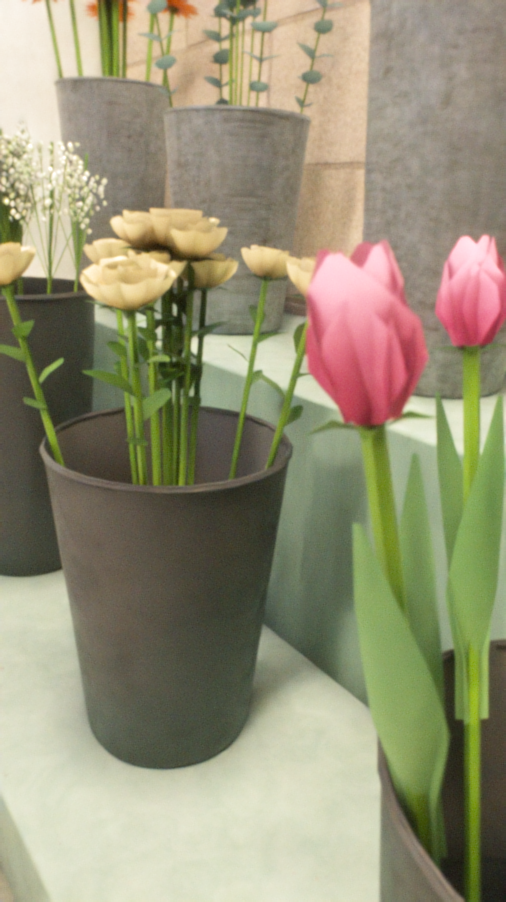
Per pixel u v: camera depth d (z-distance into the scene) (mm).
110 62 1107
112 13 1064
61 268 1546
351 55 931
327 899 454
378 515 209
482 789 384
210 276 475
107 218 1119
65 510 477
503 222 572
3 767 548
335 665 665
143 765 553
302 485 655
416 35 536
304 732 599
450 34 521
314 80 881
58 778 540
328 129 990
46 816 506
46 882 458
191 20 1208
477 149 546
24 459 760
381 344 178
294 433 650
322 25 856
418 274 599
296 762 566
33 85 1392
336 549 631
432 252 586
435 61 533
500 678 365
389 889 278
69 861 473
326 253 192
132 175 1101
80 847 483
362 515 594
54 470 470
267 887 461
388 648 214
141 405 411
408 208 585
